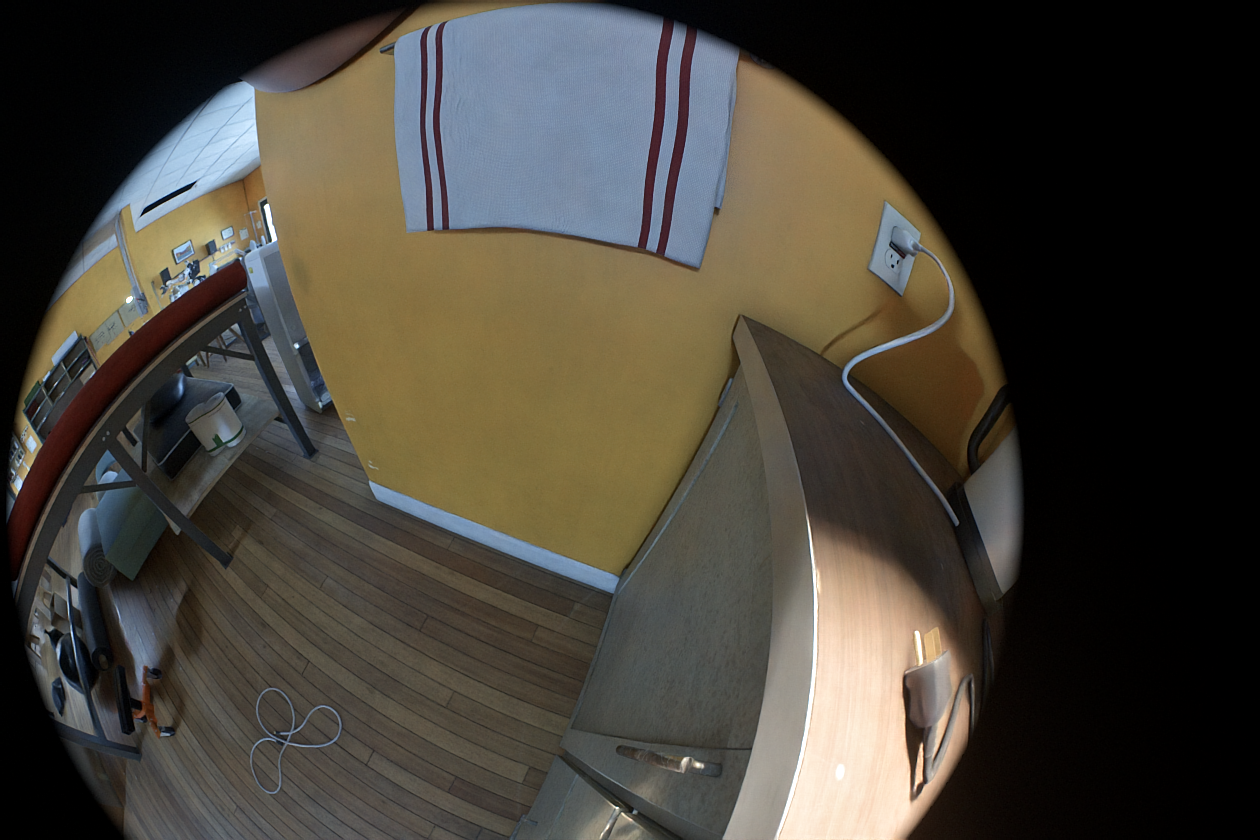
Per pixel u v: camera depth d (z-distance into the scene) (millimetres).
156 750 507
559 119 169
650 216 234
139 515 891
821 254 187
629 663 481
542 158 216
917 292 108
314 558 1110
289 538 1158
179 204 1763
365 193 341
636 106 130
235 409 1213
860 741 59
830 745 64
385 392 744
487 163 235
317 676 861
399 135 210
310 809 591
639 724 315
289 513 1229
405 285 485
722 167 151
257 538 1153
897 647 78
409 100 161
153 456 897
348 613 995
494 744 779
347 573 1080
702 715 198
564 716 827
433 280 462
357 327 603
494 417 671
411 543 1155
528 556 1084
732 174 177
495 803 673
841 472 148
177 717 643
